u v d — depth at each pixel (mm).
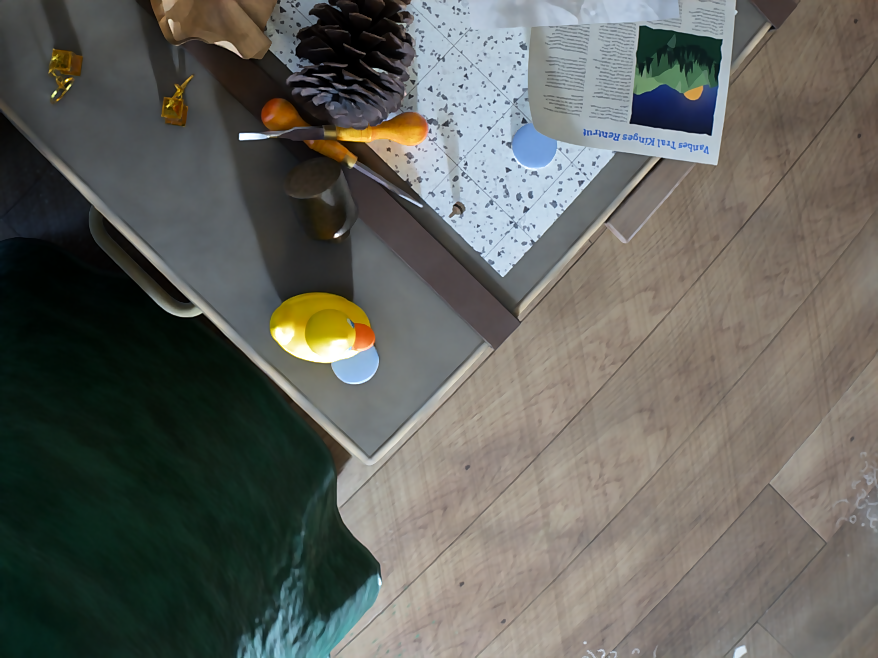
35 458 1037
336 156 1070
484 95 1090
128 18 1096
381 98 1031
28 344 1303
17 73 1093
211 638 983
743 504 1727
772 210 1762
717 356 1745
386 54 1046
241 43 1066
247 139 1088
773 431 1736
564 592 1718
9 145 1768
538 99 1083
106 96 1091
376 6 1010
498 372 1745
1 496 932
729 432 1736
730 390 1742
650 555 1722
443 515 1728
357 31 1012
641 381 1743
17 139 1769
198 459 1266
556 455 1735
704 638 1712
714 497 1729
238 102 1091
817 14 1785
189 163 1087
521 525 1727
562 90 1089
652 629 1714
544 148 1081
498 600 1718
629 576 1720
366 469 1734
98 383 1279
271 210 1084
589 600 1717
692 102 1090
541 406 1741
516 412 1740
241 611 1092
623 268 1756
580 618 1715
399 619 1716
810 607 1713
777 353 1745
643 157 1087
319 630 1288
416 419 1073
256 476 1359
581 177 1084
